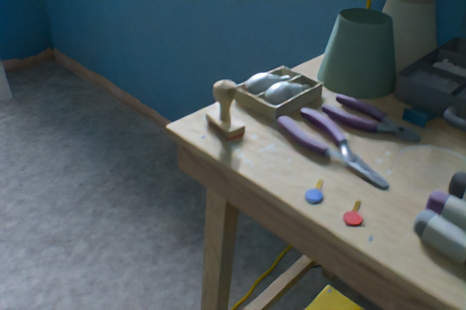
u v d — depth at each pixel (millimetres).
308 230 532
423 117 673
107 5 1996
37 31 2444
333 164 594
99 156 1844
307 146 611
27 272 1337
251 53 1494
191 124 654
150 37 1856
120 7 1930
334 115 681
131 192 1671
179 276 1364
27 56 2448
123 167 1793
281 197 531
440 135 674
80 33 2258
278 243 1505
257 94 717
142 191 1680
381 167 596
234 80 1598
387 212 521
